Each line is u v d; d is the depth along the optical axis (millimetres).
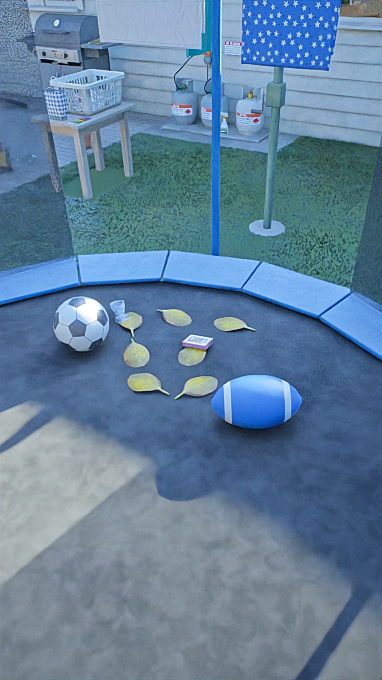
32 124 1869
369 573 1141
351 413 1525
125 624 1067
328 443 1436
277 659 1009
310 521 1246
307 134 5551
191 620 1070
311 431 1473
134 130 5889
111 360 1742
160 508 1283
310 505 1281
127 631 1056
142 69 6148
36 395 1614
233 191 4399
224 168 4846
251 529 1232
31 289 2052
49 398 1602
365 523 1238
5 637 1052
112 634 1052
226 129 5546
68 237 2179
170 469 1377
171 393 1609
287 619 1068
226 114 5459
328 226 3827
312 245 3596
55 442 1460
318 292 1990
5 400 1600
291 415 1432
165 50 5874
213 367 1702
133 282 2111
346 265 3367
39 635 1054
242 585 1126
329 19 2094
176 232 3802
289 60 2263
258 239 3686
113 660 1014
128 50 6111
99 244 3676
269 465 1381
